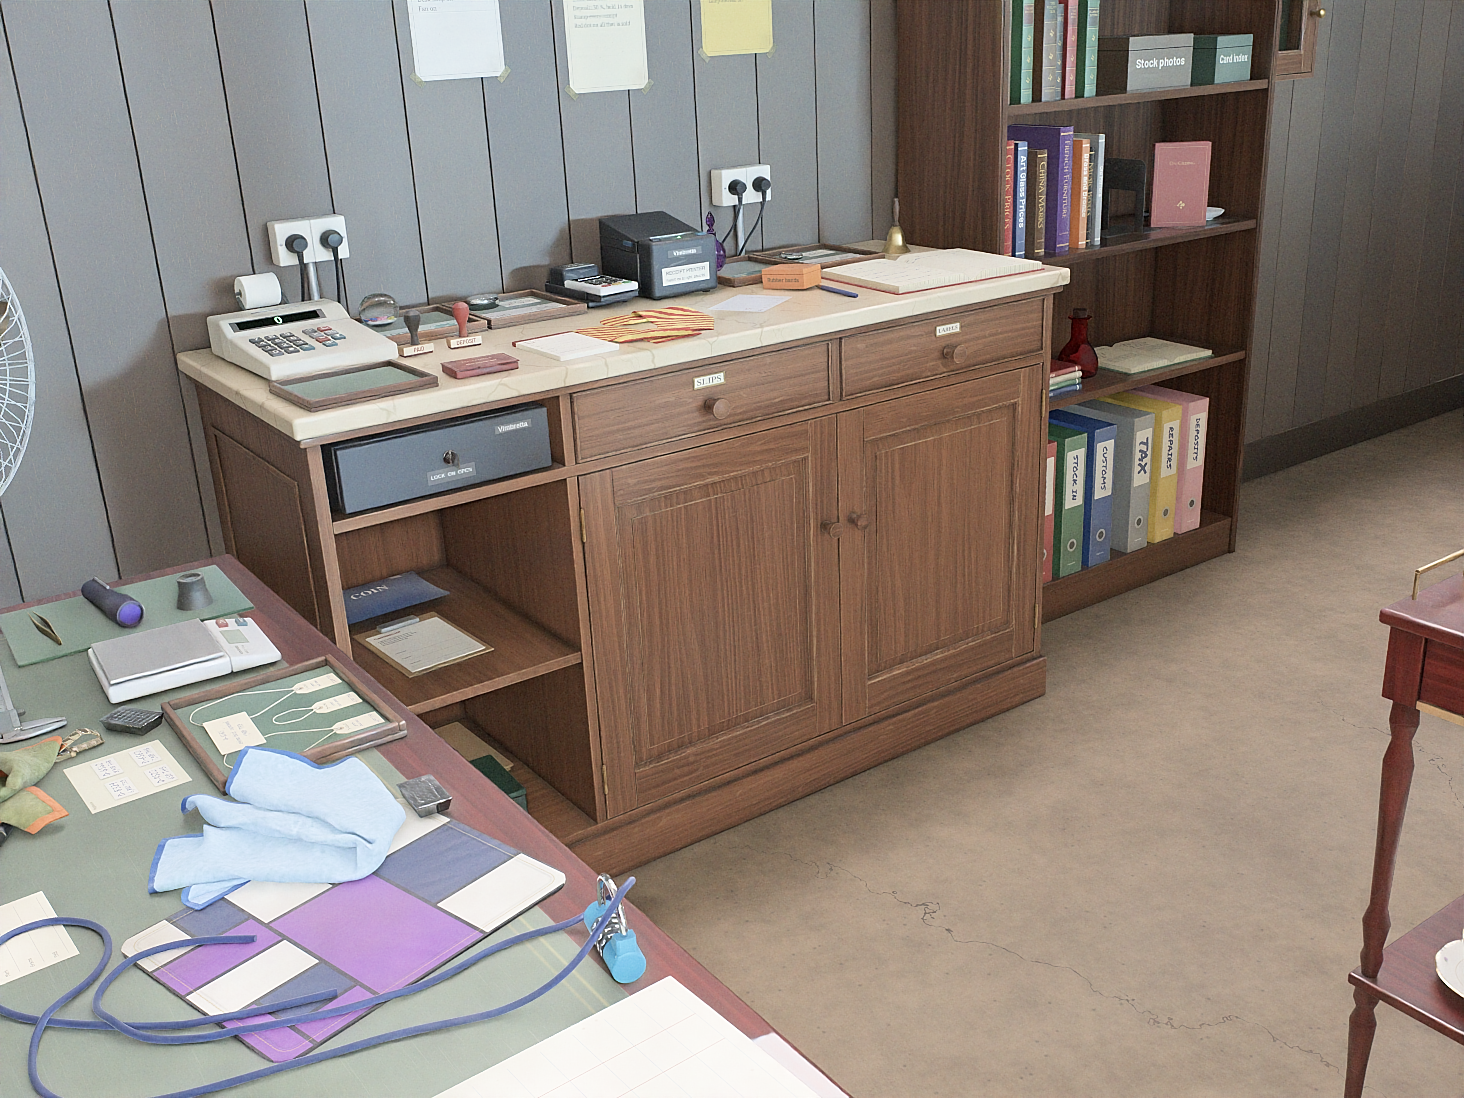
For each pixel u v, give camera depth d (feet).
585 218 8.891
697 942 7.392
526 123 8.493
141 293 7.475
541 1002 3.151
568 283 8.339
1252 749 9.020
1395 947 5.777
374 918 3.461
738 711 8.255
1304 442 14.275
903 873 7.899
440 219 8.335
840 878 7.879
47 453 7.411
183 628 4.986
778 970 7.150
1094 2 9.671
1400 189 14.120
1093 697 9.777
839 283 8.626
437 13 7.998
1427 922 5.921
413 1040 3.051
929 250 9.625
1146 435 11.117
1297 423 14.142
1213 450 12.030
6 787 3.953
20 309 6.535
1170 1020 6.681
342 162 7.912
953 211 9.817
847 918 7.532
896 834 8.272
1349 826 8.151
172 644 4.859
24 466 7.363
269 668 4.861
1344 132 13.321
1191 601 11.238
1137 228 10.750
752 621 8.135
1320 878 7.689
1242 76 10.776
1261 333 13.391
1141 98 10.027
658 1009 3.033
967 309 8.398
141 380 7.590
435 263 8.389
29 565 7.505
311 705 4.532
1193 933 7.288
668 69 8.958
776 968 7.165
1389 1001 5.516
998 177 9.403
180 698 4.551
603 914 3.144
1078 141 10.007
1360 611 10.925
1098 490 10.948
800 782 8.637
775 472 7.957
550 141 8.615
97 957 3.374
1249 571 11.764
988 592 9.272
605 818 7.865
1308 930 7.272
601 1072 2.856
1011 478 9.133
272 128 7.644
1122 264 11.825
